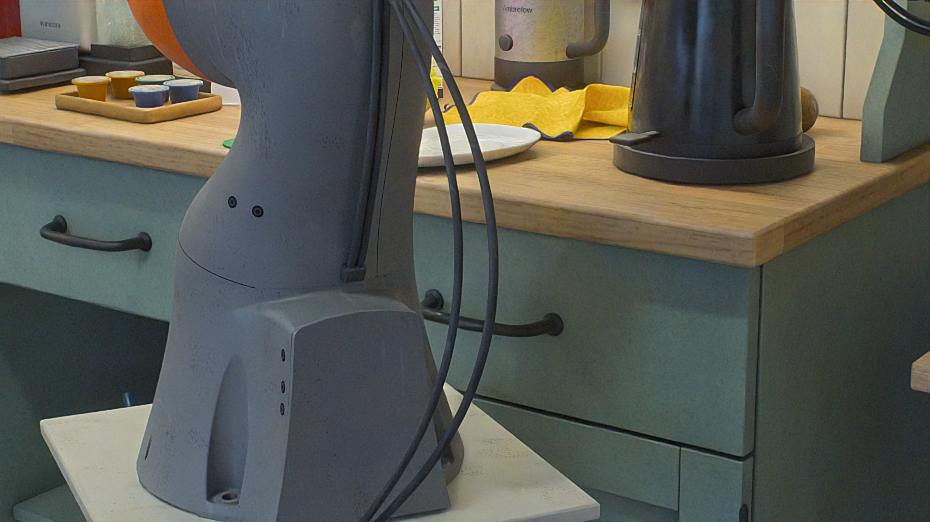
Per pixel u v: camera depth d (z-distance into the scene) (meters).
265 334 1.148
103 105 1.795
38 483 2.093
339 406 1.126
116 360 2.170
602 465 1.476
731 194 1.436
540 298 1.476
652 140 1.498
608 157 1.584
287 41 1.091
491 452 1.284
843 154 1.588
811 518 1.524
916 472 1.735
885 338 1.608
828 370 1.506
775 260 1.381
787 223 1.356
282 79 1.101
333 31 1.088
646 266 1.405
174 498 1.186
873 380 1.599
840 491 1.572
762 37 1.395
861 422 1.589
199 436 1.178
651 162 1.488
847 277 1.510
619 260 1.419
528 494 1.207
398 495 1.100
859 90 1.736
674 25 1.469
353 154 1.127
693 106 1.469
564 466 1.500
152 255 1.754
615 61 1.898
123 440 1.314
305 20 1.086
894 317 1.619
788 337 1.425
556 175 1.512
